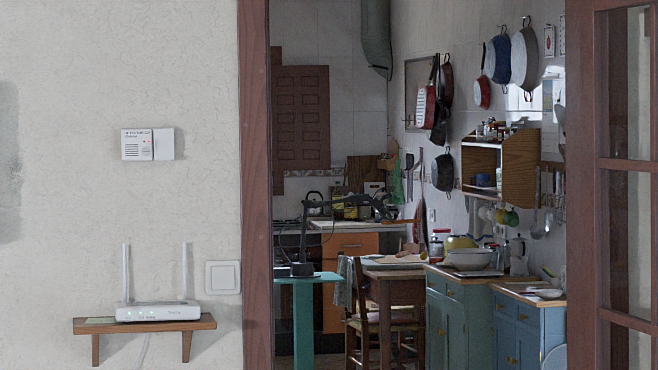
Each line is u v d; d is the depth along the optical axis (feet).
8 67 11.419
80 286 11.591
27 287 11.523
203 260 11.743
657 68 10.786
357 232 34.617
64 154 11.522
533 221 25.220
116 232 11.617
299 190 36.267
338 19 36.225
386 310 27.731
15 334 11.525
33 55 11.446
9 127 11.442
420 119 30.439
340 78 36.304
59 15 11.465
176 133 11.659
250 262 11.760
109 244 11.613
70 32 11.485
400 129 35.099
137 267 11.658
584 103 12.026
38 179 11.498
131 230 11.636
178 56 11.632
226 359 11.811
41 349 11.564
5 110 11.431
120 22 11.545
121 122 11.583
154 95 11.616
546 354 21.987
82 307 11.601
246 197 11.730
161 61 11.612
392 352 33.515
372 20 35.676
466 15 29.118
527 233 25.565
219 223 11.750
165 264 11.694
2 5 11.390
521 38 25.056
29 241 11.509
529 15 25.182
